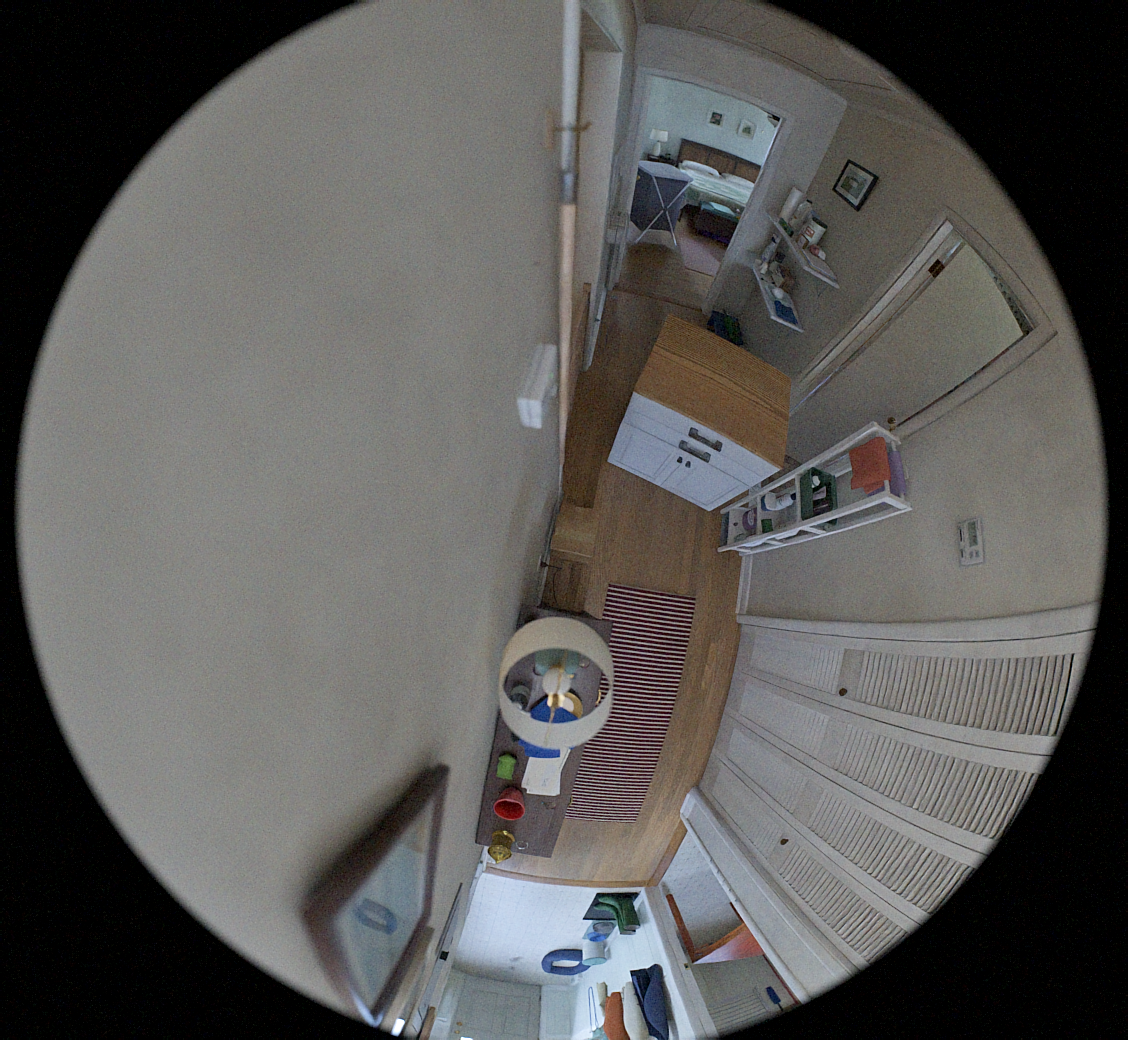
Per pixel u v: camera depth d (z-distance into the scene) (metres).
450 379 0.218
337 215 0.063
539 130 0.164
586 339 1.826
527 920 1.010
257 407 0.069
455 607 0.340
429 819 0.233
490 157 0.130
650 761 1.498
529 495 0.751
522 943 0.862
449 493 0.270
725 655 1.675
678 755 1.508
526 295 0.341
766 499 1.392
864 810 0.346
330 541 0.124
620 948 0.696
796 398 1.512
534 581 1.395
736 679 1.568
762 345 1.839
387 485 0.169
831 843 0.364
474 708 0.520
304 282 0.067
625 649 1.690
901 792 0.259
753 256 1.500
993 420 0.237
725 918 0.866
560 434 0.975
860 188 0.431
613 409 2.077
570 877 1.209
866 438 1.373
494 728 0.870
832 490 0.960
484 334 0.255
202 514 0.053
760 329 1.856
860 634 0.752
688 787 1.435
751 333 2.011
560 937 0.916
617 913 0.961
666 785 1.448
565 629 0.604
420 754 0.257
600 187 0.826
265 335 0.061
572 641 0.541
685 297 2.435
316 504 0.111
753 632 1.560
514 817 0.715
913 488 0.617
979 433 0.304
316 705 0.110
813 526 1.086
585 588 1.784
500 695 0.539
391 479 0.172
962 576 0.359
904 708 0.442
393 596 0.195
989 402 0.241
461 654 0.390
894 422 1.106
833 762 0.622
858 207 0.520
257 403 0.068
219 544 0.061
